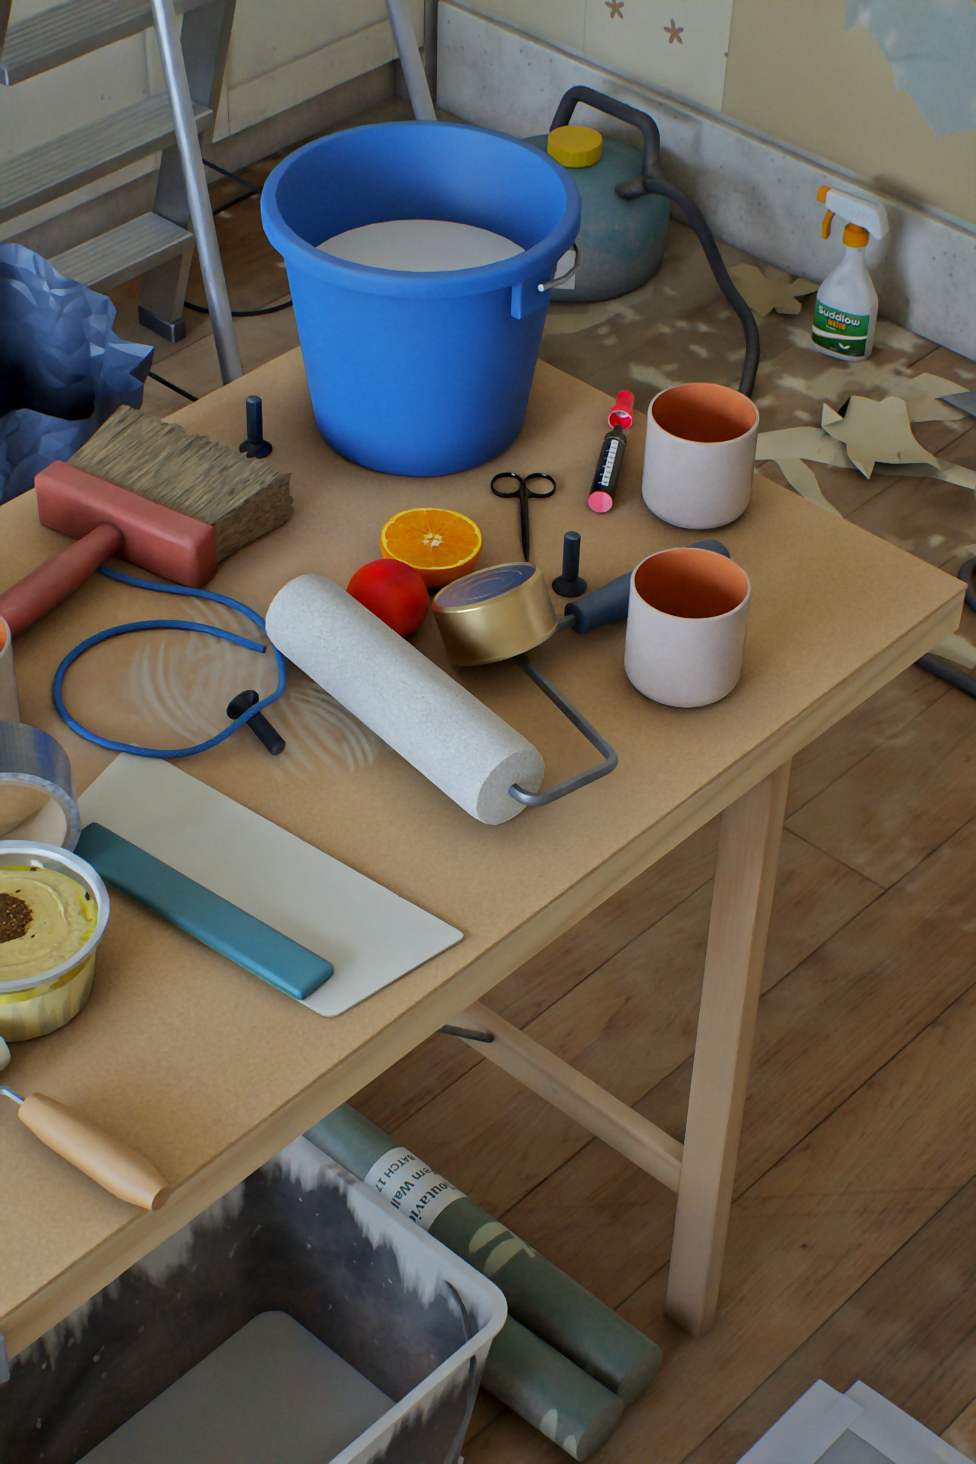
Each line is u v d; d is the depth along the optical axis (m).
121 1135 1.464
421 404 1.882
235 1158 1.474
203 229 2.625
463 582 1.780
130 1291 2.063
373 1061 1.540
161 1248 2.071
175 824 1.650
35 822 1.628
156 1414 2.136
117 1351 2.082
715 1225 2.162
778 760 1.763
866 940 2.633
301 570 1.855
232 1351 2.184
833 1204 2.380
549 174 1.909
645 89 3.622
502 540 1.887
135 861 1.612
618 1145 2.207
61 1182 1.438
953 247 3.368
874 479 3.232
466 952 1.577
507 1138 2.429
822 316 3.407
